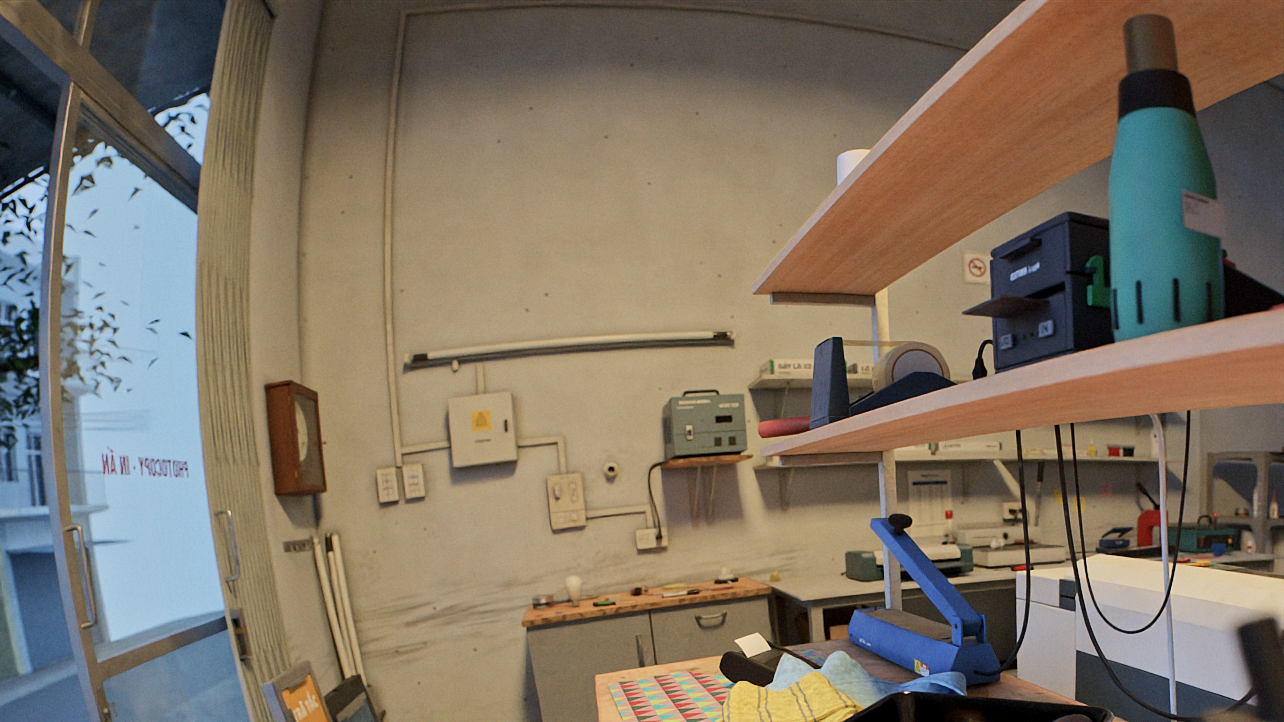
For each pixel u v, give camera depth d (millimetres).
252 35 1082
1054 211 3061
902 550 1174
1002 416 743
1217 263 405
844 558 3115
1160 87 368
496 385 2325
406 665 2440
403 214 1971
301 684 1415
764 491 2888
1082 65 479
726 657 1092
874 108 2579
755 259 2595
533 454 2458
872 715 758
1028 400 602
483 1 1781
